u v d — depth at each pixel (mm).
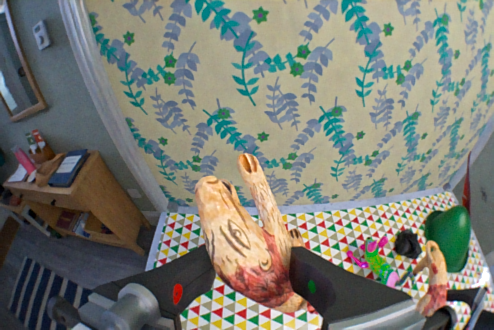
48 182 637
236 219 107
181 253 484
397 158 428
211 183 113
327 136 394
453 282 269
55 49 487
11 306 556
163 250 490
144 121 383
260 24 255
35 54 470
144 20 244
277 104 350
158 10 235
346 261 425
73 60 539
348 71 293
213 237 104
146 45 274
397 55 255
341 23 239
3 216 1233
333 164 450
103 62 286
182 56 291
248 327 337
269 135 399
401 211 497
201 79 321
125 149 403
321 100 337
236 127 389
